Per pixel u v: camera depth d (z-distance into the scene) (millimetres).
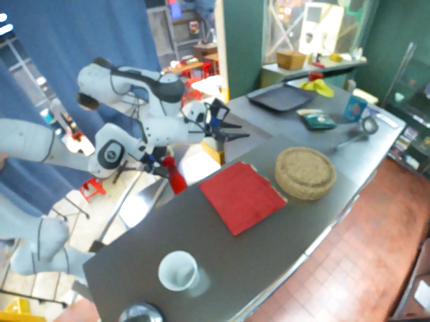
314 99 802
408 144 2222
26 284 1509
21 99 430
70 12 358
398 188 2254
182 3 575
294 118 685
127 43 585
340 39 2989
